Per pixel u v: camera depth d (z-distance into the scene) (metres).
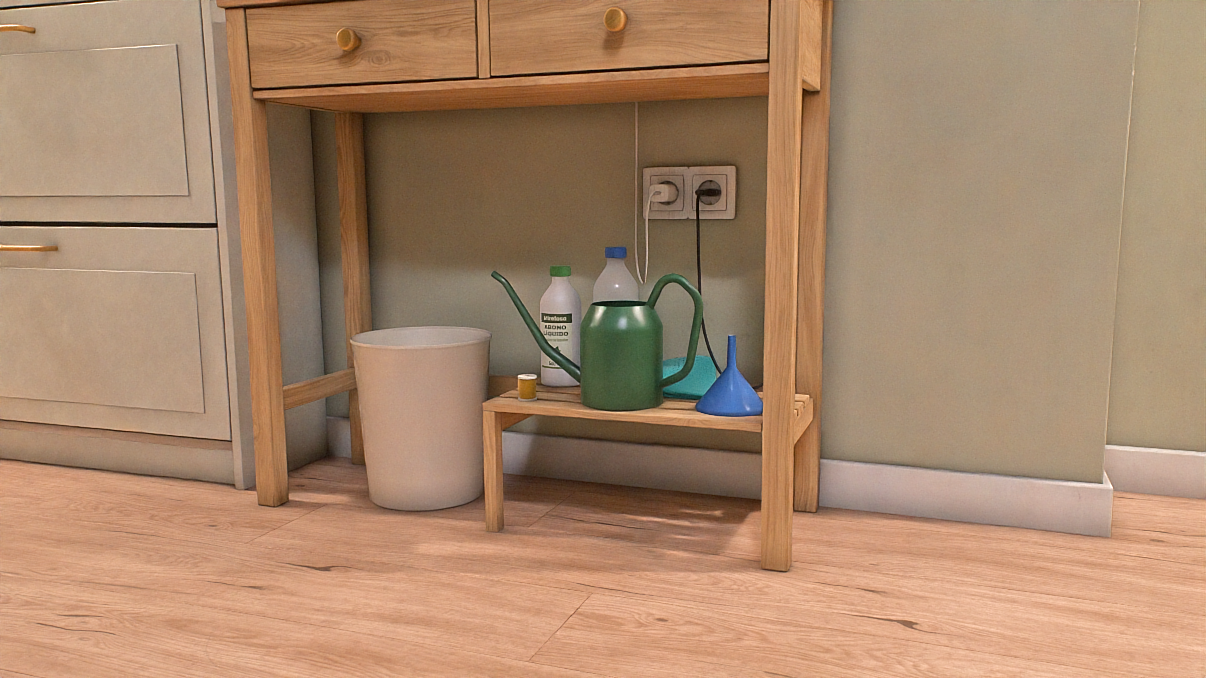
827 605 1.176
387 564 1.319
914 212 1.450
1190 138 1.530
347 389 1.749
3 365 1.817
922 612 1.156
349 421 1.854
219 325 1.631
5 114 1.726
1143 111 1.546
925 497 1.491
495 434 1.416
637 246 1.611
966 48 1.395
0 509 1.581
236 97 1.482
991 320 1.433
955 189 1.425
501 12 1.312
